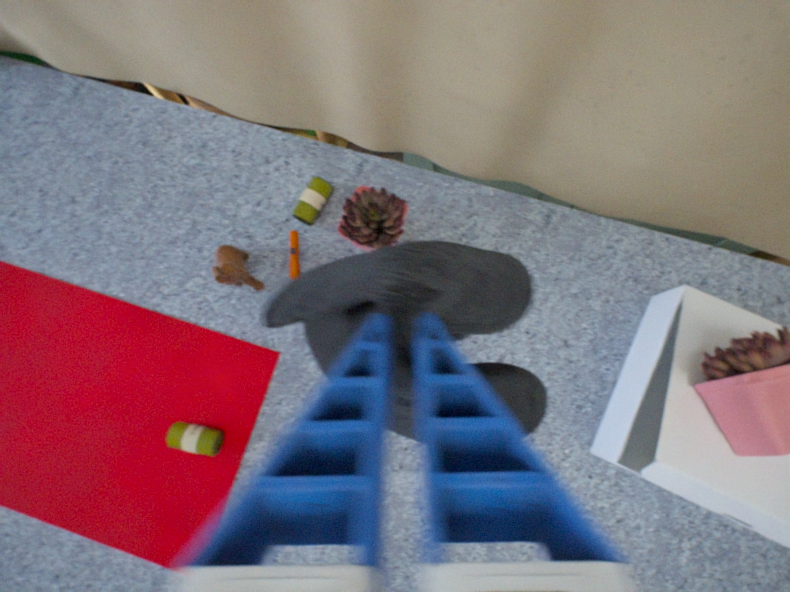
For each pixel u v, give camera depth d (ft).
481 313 0.605
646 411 1.894
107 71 2.168
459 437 0.312
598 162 1.685
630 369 1.849
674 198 1.759
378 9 1.283
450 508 0.283
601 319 1.963
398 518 1.863
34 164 2.173
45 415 1.969
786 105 1.175
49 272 2.084
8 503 1.915
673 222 1.956
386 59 1.487
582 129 1.549
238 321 2.017
